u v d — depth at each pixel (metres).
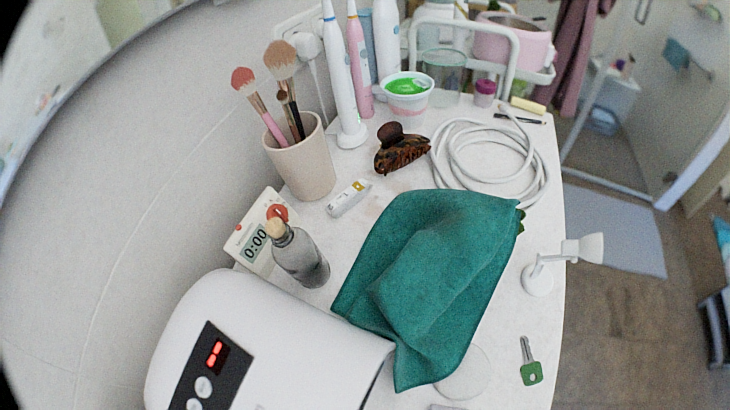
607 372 0.758
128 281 0.155
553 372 0.200
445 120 0.380
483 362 0.208
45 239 0.058
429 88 0.356
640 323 0.850
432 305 0.215
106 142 0.114
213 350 0.130
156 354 0.126
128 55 0.105
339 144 0.370
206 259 0.268
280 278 0.262
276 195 0.261
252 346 0.139
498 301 0.246
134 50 0.109
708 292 0.853
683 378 0.636
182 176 0.213
